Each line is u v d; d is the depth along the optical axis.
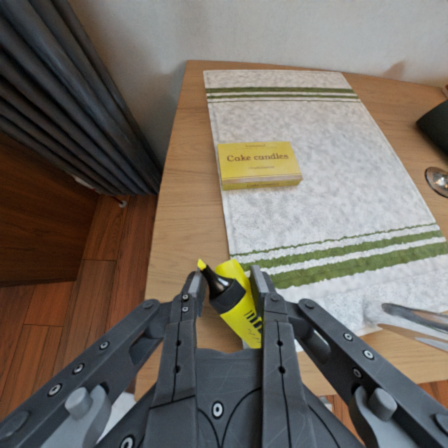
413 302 0.134
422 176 0.190
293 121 0.205
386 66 0.254
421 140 0.215
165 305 0.082
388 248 0.151
